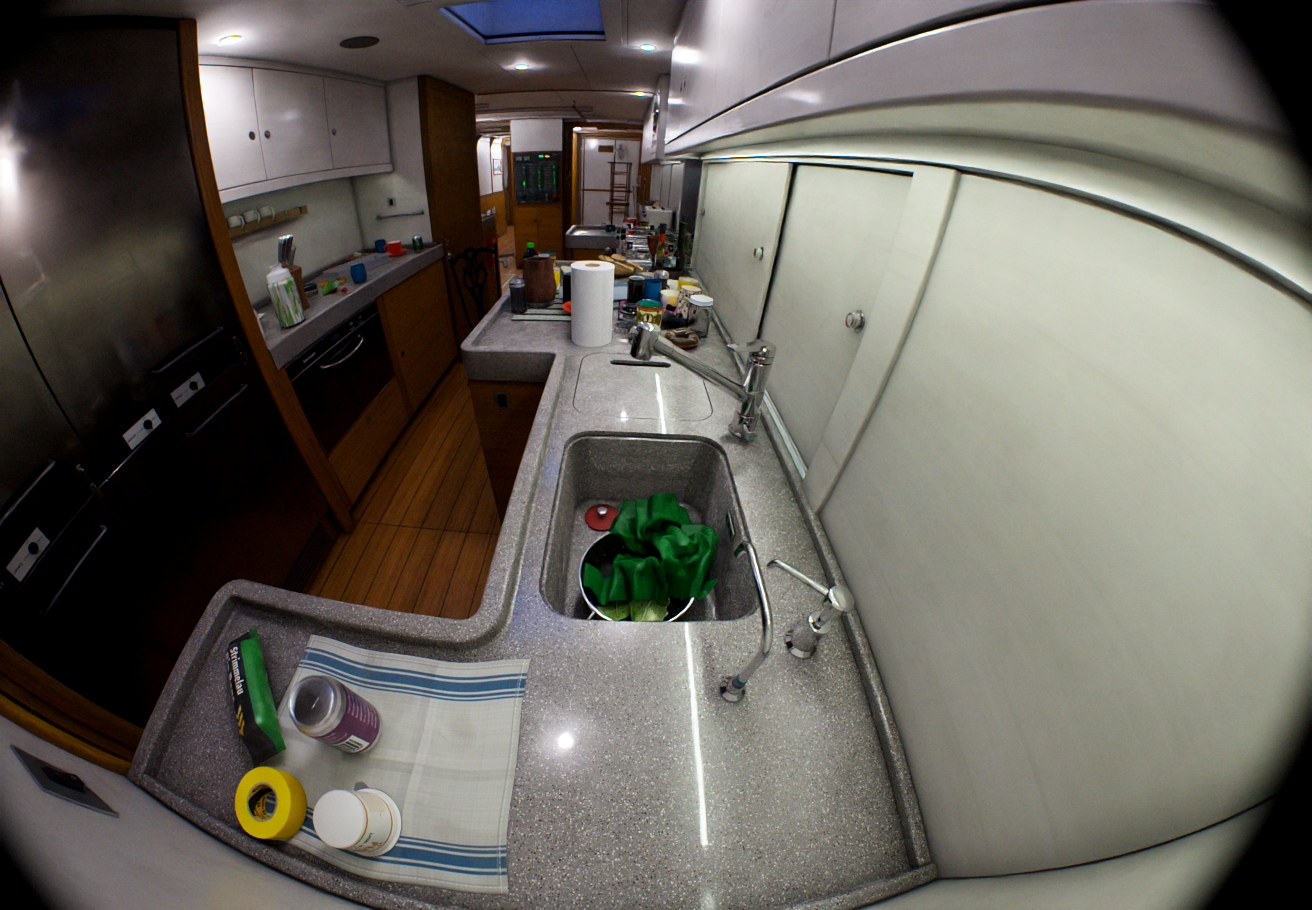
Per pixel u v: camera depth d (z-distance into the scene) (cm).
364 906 19.0
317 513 139.8
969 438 32.4
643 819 31.3
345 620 42.6
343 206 200.2
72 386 40.4
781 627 49.7
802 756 36.1
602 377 100.3
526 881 25.4
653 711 40.8
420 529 168.6
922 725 32.3
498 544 54.9
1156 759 8.0
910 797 29.1
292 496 124.8
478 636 43.9
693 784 34.3
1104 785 10.9
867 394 49.7
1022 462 25.8
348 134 150.6
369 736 32.1
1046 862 11.8
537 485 68.7
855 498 53.2
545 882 25.6
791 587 54.8
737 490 70.7
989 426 29.8
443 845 27.0
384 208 216.7
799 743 37.4
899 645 39.5
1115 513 16.5
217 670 34.9
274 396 112.5
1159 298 12.2
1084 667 16.5
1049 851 12.2
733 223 115.4
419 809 29.4
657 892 25.3
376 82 156.3
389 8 75.9
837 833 28.7
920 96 14.8
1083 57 5.1
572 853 28.2
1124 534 15.5
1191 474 10.7
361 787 29.6
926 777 29.0
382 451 192.2
